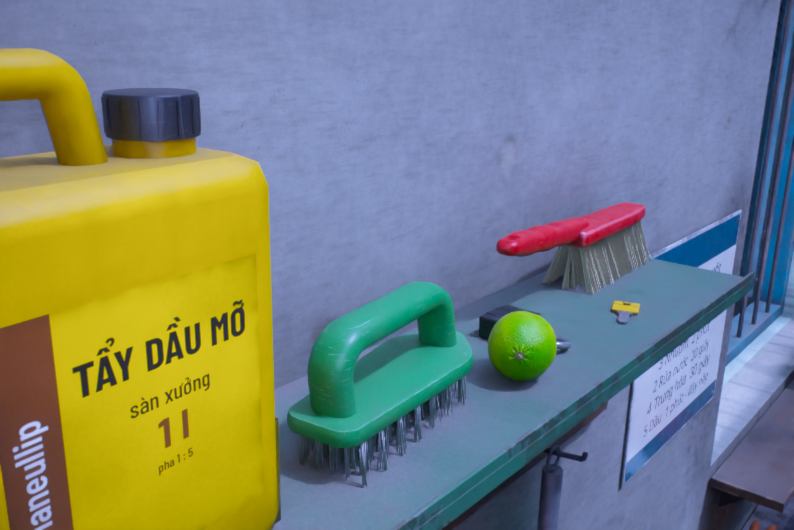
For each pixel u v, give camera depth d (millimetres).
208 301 313
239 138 470
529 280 777
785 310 2302
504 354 531
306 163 517
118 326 280
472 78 642
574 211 834
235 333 328
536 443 477
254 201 324
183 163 308
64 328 262
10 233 243
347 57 527
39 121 375
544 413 509
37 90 280
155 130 313
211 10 437
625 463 1101
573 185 820
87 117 296
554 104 755
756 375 1891
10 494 257
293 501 410
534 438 473
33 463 262
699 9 992
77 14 379
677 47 962
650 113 938
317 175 527
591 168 845
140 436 297
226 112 459
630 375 578
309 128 513
